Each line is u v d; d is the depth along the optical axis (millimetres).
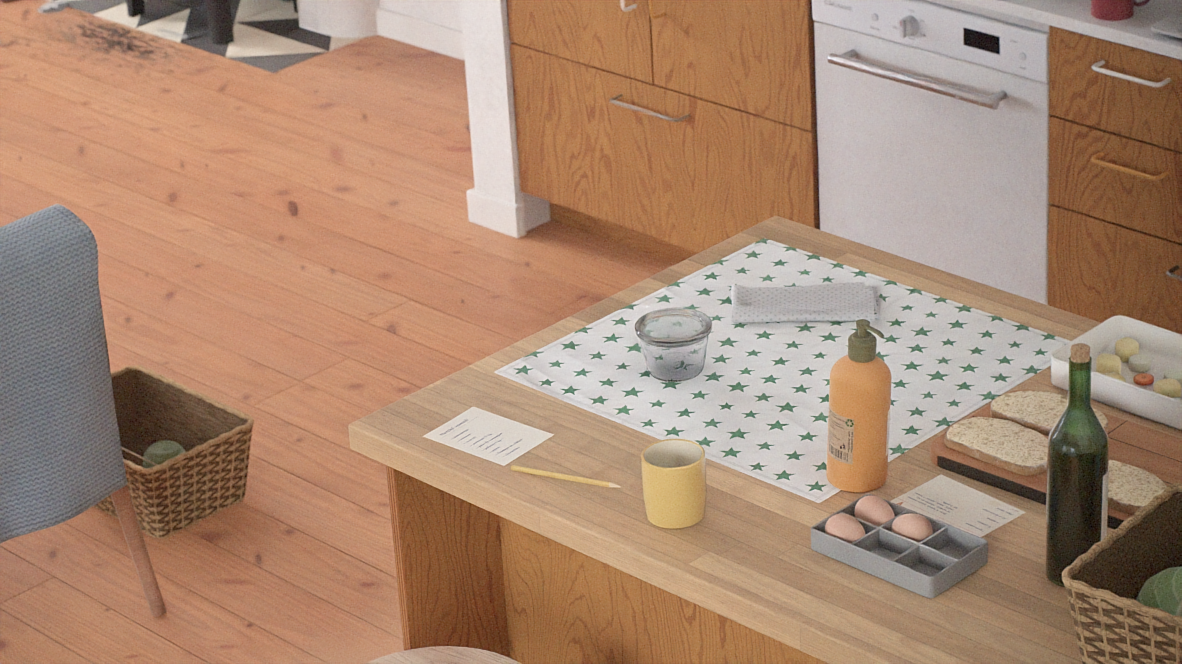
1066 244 5657
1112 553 3352
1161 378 4045
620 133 6513
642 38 6352
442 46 7990
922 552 3646
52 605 5525
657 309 4378
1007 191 5735
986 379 4091
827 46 5962
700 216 6414
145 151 7541
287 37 8222
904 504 3798
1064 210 5631
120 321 6632
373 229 6978
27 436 5025
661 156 6440
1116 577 3365
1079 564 3301
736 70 6172
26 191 7366
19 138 7699
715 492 3870
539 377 4210
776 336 4266
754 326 4301
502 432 4070
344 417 6123
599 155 6591
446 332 6446
